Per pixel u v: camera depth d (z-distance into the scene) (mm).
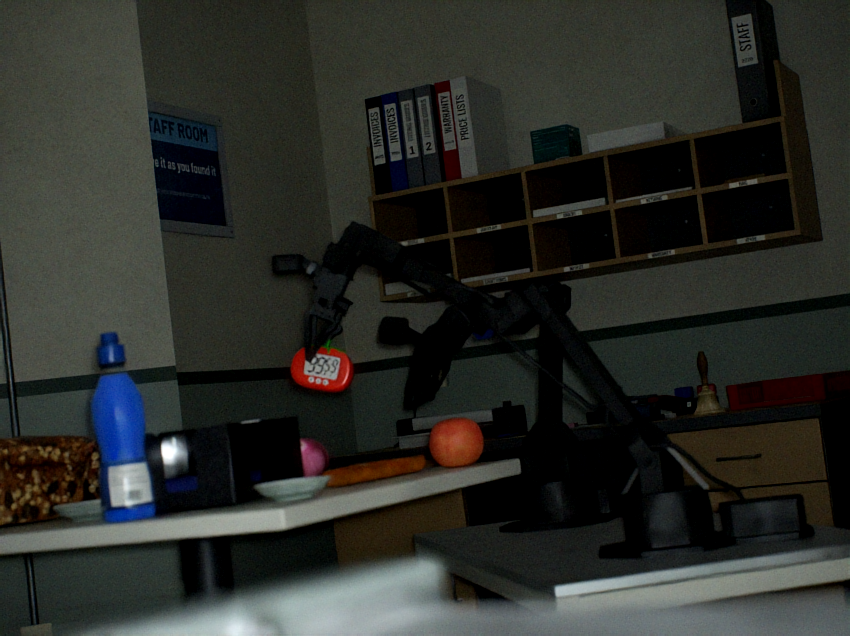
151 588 3528
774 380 4175
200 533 1750
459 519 3919
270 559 4234
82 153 3589
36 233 3534
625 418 2153
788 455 3548
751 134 4054
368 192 4781
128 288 3588
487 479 2224
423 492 2027
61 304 3535
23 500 2090
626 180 4246
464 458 2254
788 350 4193
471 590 3902
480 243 4493
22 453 2098
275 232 4515
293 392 4477
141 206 3619
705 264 4299
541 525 2680
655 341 4361
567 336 2196
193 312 4065
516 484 4245
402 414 4718
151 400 3576
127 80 3642
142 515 1844
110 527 1807
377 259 2320
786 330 4196
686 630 440
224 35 4413
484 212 4555
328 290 2308
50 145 3567
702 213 4000
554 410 2785
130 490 1839
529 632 473
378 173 4449
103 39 3634
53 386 3508
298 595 501
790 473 3546
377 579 532
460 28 4648
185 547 2150
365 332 4779
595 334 4442
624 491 2173
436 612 551
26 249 3523
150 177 3633
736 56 3992
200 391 4042
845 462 3725
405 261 2327
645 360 4374
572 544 2360
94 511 1982
